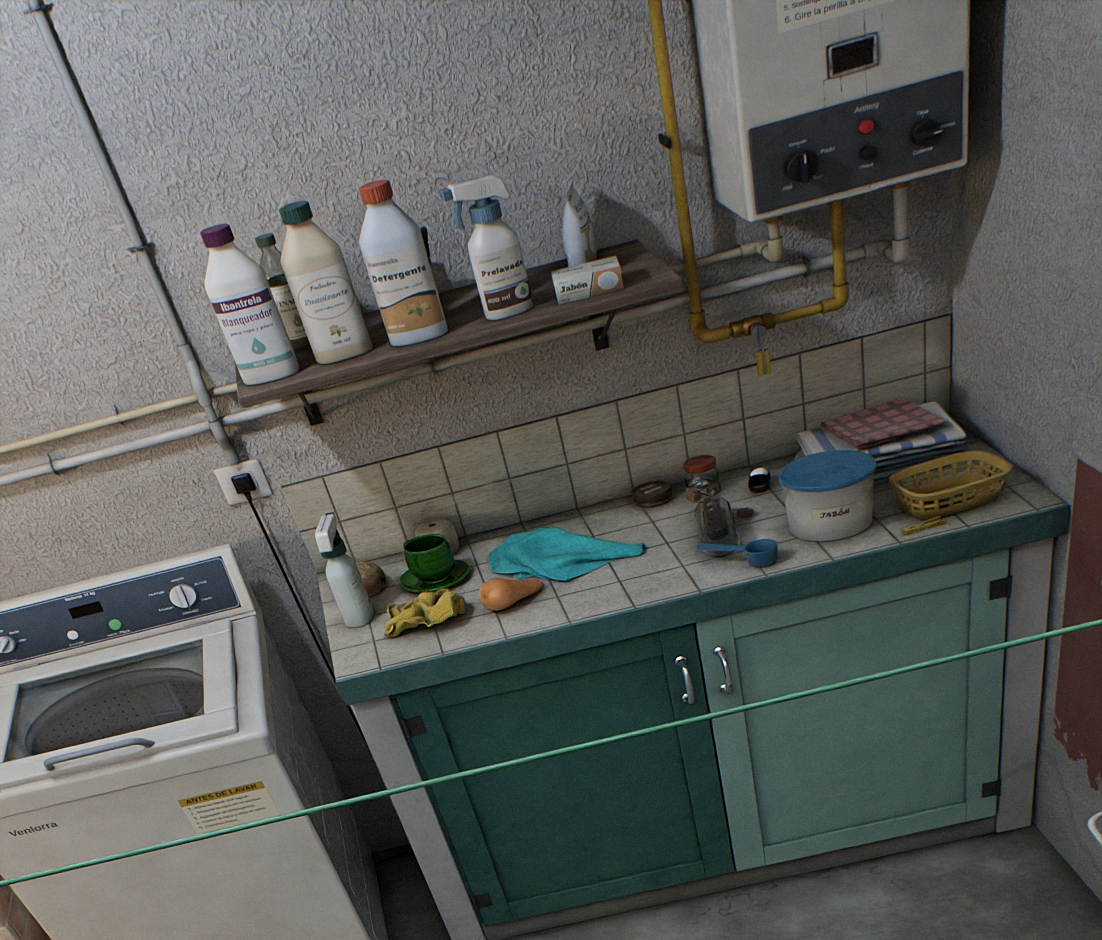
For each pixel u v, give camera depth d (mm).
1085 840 2657
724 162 2158
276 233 2263
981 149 2164
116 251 2262
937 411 2486
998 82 2047
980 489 2362
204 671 2476
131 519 2634
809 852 2863
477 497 2653
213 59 2066
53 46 2021
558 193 2255
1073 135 1898
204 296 2329
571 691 2488
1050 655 2535
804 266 2358
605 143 2204
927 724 2628
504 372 2479
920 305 2454
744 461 2646
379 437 2553
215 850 2491
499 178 2024
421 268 2086
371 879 3075
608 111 2169
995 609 2425
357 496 2629
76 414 2466
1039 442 2299
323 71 2091
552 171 2229
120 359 2398
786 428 2602
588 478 2644
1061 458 2241
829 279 2404
